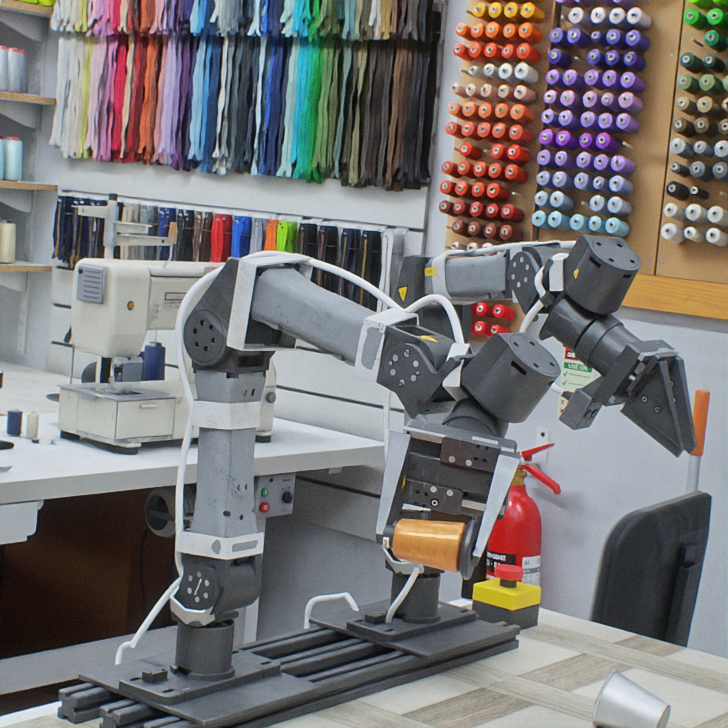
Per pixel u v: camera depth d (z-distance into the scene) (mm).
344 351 1591
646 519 2595
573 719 1852
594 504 3482
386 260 3723
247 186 4044
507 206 3480
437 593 2041
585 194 3449
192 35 4115
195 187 4154
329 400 3903
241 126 4004
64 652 3550
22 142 4590
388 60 3723
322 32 3804
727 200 3249
